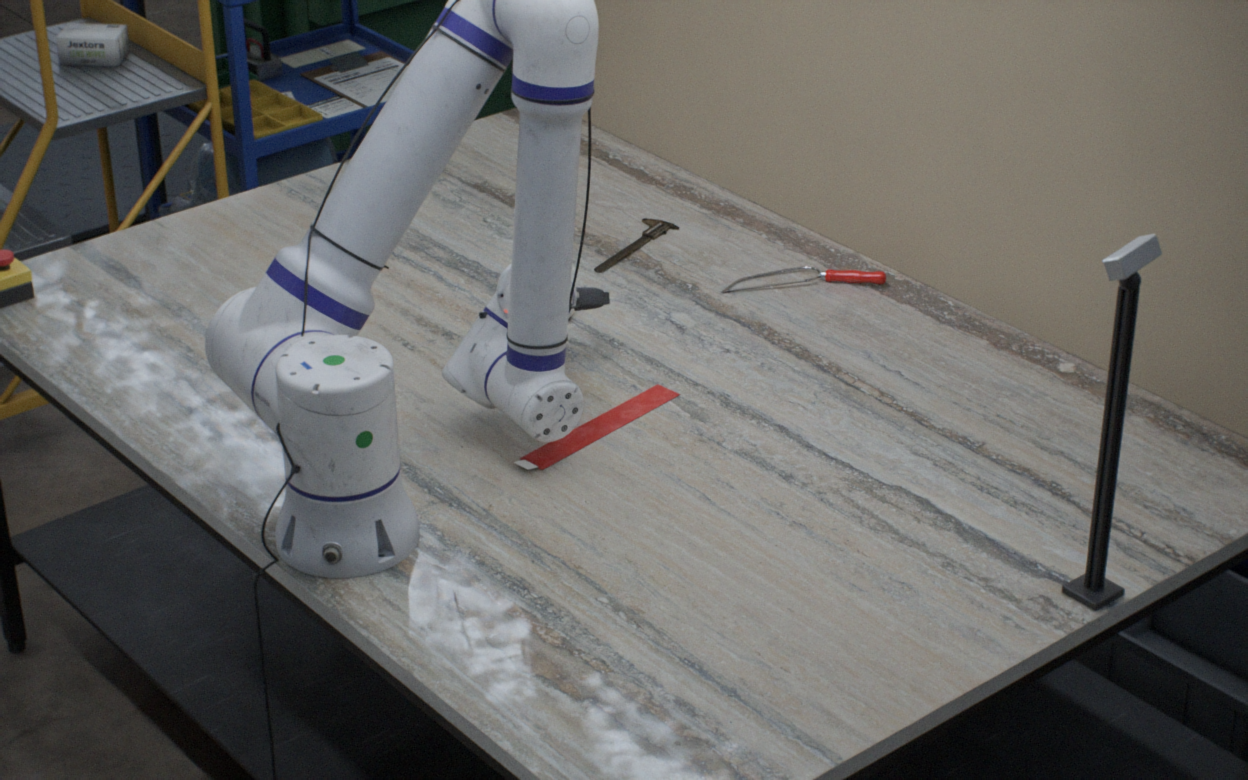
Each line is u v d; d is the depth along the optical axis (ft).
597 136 14.437
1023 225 11.855
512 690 9.381
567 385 10.664
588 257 12.916
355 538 10.058
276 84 17.176
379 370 9.848
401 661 9.560
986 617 9.818
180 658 12.469
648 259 12.890
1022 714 11.997
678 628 9.758
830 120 12.779
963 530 10.419
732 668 9.506
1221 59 10.508
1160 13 10.700
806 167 13.072
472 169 13.997
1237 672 13.497
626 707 9.278
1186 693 12.544
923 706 9.274
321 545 10.063
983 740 11.808
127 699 13.373
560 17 9.842
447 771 11.609
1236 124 10.561
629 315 12.292
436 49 10.225
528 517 10.533
